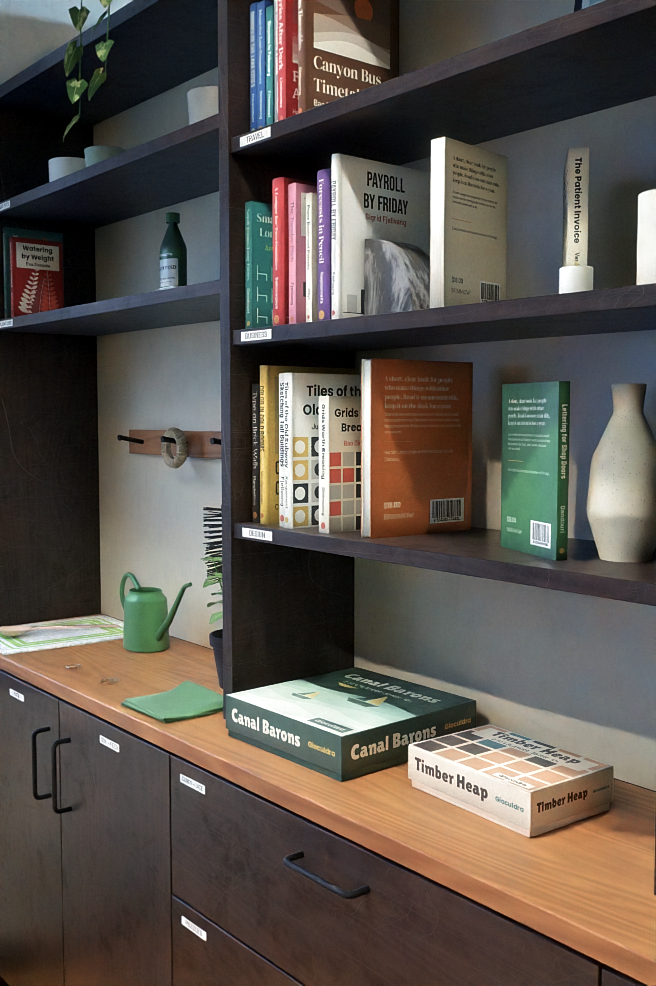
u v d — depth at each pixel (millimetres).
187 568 2426
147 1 1905
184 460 2328
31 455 2630
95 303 2130
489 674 1703
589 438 1528
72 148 2654
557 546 1315
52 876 2133
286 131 1609
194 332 2355
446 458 1624
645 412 1452
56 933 2131
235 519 1776
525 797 1304
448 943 1239
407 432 1575
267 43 1688
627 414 1303
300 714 1605
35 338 2619
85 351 2708
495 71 1316
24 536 2630
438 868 1243
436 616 1793
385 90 1432
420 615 1824
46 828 2145
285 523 1697
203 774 1654
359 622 1953
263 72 1698
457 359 1726
